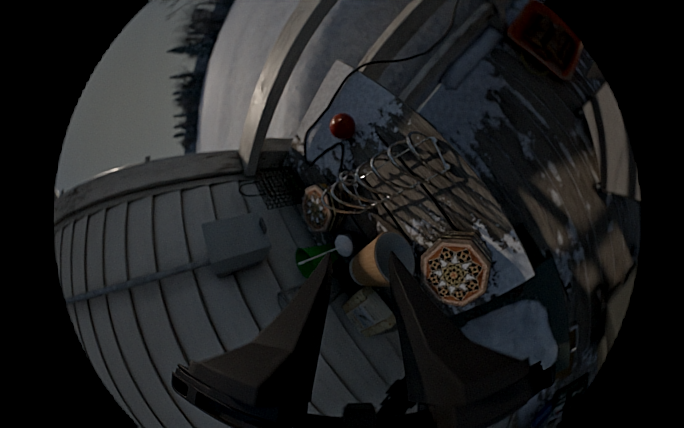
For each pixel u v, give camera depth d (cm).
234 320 33.2
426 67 59.0
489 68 55.9
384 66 49.9
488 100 64.7
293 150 57.1
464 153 83.7
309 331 6.4
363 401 34.4
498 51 46.1
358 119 37.5
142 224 28.2
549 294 25.2
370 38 57.5
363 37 57.4
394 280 8.4
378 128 34.7
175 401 11.0
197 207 42.5
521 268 20.3
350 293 51.1
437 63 55.9
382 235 32.4
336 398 31.9
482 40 46.9
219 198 48.8
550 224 54.2
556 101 33.3
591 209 30.5
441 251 26.1
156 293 23.8
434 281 27.6
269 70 35.5
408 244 35.0
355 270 35.9
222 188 51.0
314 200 45.5
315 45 65.0
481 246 23.0
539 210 58.6
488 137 71.8
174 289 28.0
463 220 27.1
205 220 42.1
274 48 32.7
